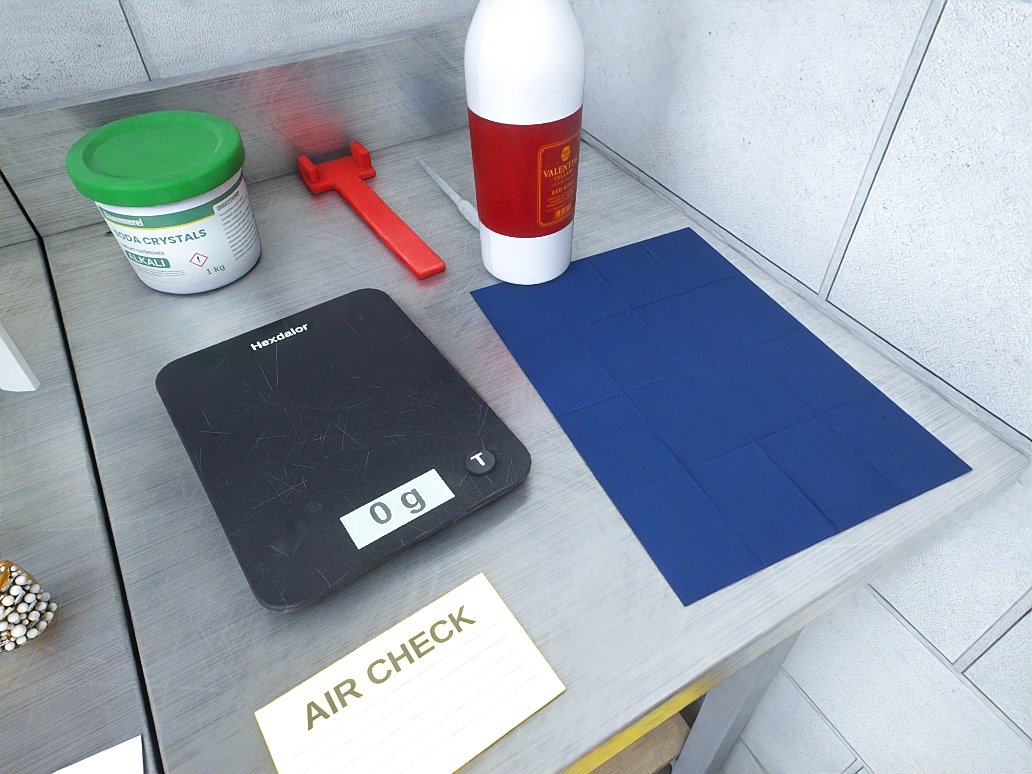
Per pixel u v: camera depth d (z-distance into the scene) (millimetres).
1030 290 416
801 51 487
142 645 364
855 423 464
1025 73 379
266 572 372
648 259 591
